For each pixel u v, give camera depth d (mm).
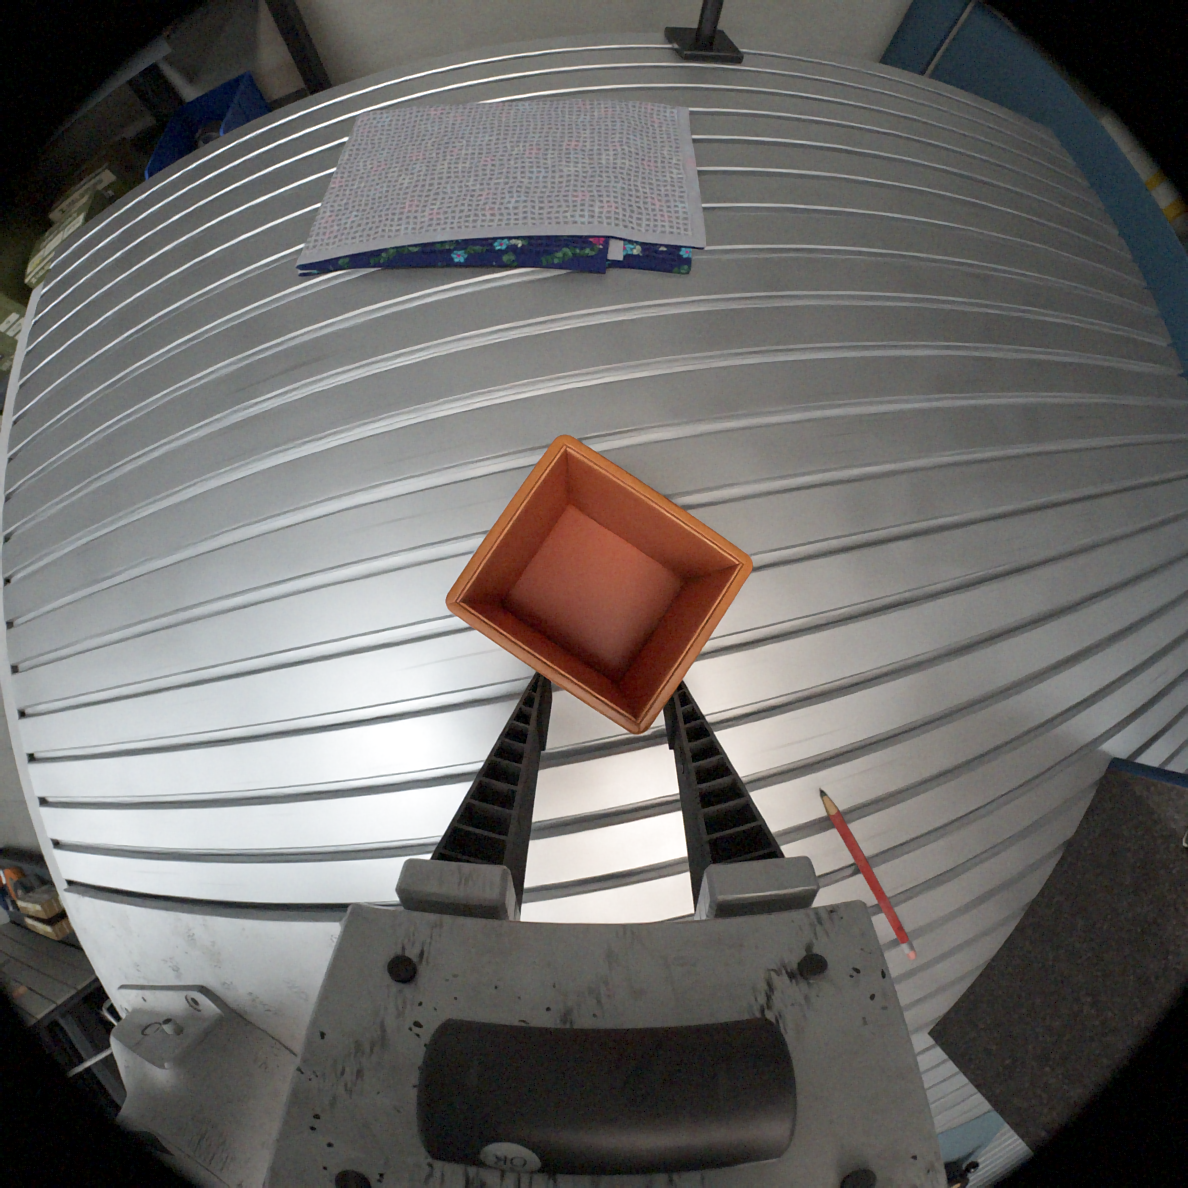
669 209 288
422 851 278
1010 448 300
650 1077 57
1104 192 362
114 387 290
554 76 299
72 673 271
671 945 92
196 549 290
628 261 289
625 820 281
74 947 820
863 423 292
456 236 278
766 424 303
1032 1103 141
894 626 288
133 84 312
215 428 293
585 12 558
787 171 301
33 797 267
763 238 296
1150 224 309
